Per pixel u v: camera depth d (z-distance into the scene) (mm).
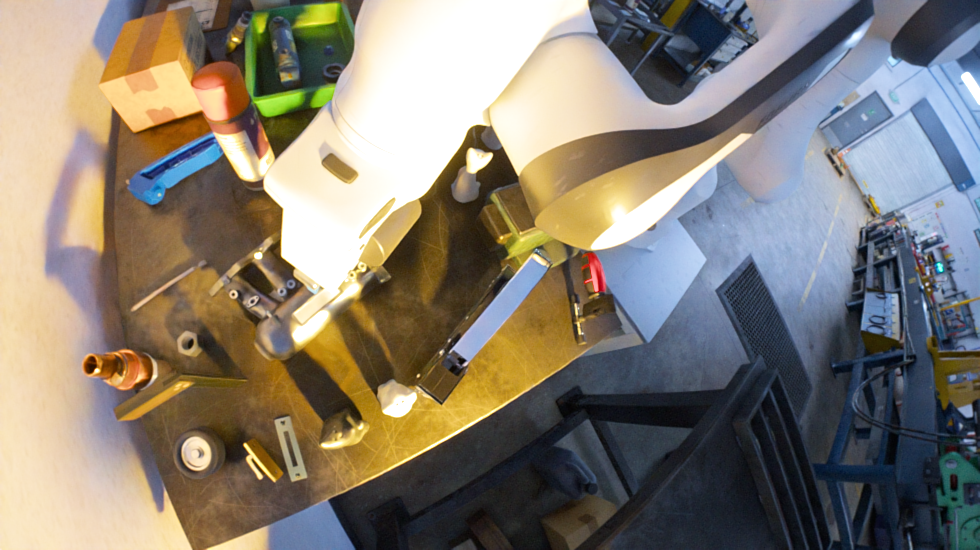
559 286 522
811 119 285
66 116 284
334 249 204
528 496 1181
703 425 553
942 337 3870
